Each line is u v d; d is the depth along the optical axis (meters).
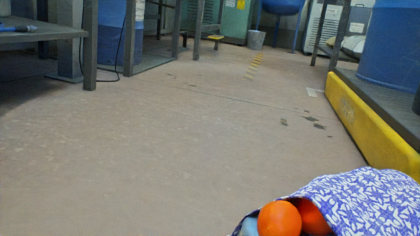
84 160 0.811
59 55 1.477
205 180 0.798
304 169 0.941
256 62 2.959
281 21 4.784
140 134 1.012
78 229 0.578
